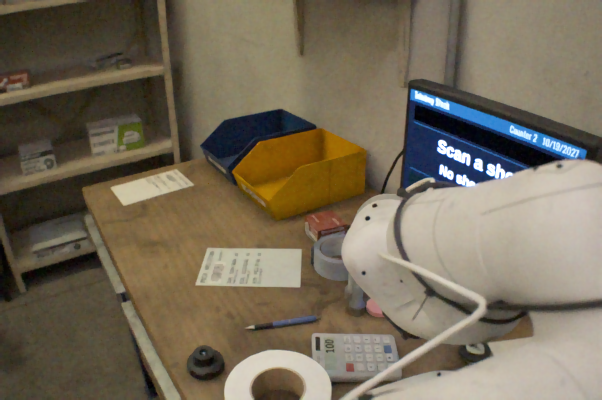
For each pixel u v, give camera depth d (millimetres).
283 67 1643
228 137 1557
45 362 1908
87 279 2454
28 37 2288
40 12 2272
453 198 302
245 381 689
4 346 1974
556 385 187
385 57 1202
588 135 651
